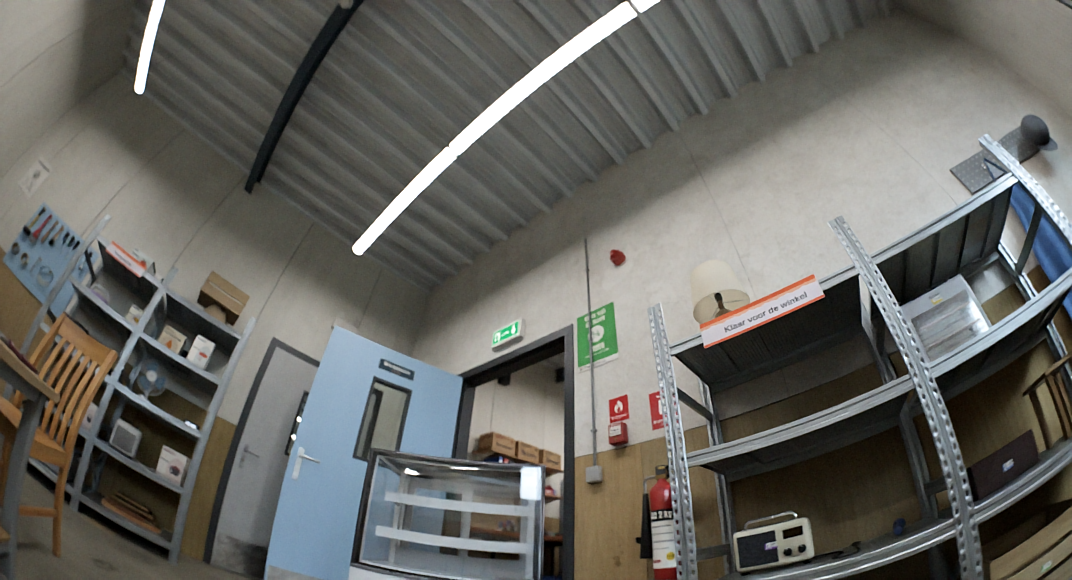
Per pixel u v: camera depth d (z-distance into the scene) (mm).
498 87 2728
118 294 1707
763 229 1865
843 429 1036
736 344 1348
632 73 2550
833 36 2062
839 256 1471
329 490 1909
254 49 2209
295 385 2867
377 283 4112
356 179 3301
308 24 2156
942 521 481
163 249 2174
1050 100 570
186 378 2044
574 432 2038
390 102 2769
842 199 1577
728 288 1437
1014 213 796
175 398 1918
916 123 1355
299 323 3149
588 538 1602
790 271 1634
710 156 2457
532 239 3546
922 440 862
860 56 1826
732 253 1939
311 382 3009
